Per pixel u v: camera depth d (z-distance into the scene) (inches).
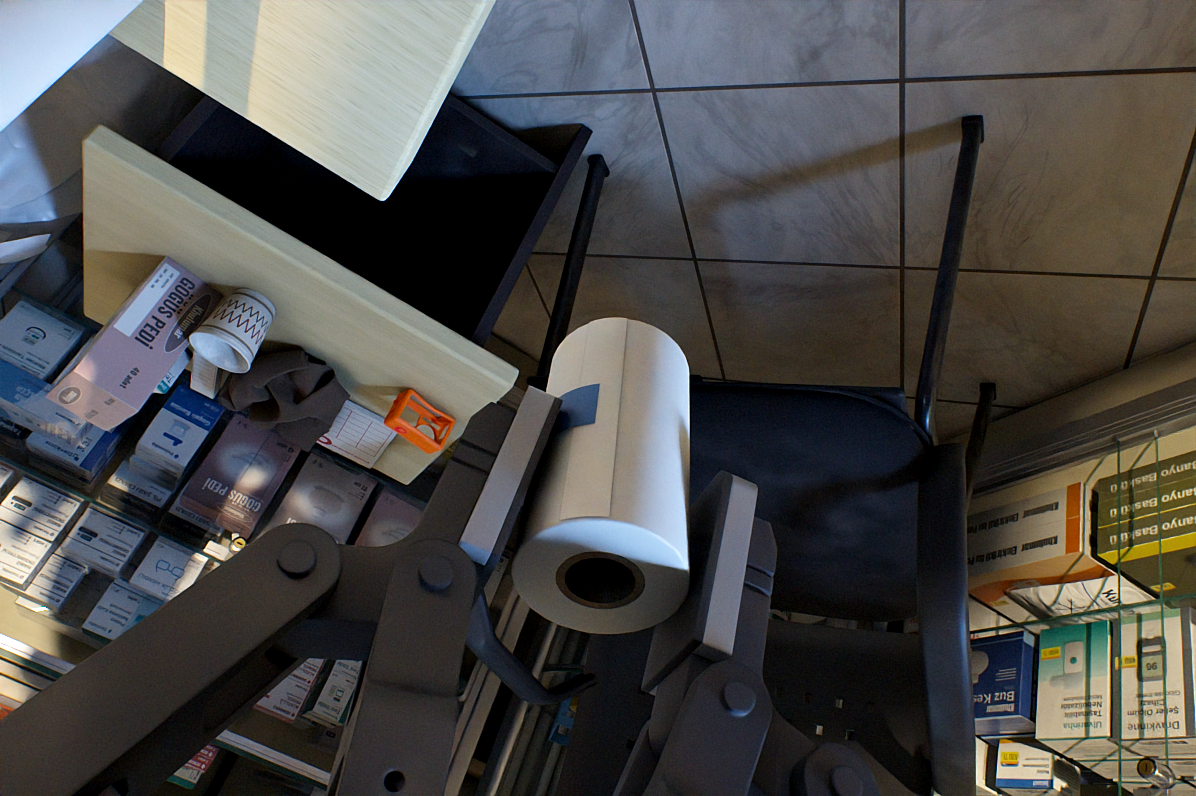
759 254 53.75
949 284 38.30
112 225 38.69
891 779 43.12
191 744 4.65
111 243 39.99
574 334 7.21
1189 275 45.30
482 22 11.37
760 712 5.13
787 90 44.01
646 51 44.77
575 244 48.65
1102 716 44.50
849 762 5.12
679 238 54.82
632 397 6.38
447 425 43.62
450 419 42.94
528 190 49.40
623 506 5.53
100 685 4.06
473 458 5.80
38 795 3.73
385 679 4.50
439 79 11.46
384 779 4.14
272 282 38.30
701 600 5.52
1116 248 45.38
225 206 35.99
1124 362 51.49
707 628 5.41
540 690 47.37
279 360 41.40
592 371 6.62
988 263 48.77
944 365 56.51
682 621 5.71
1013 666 50.37
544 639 64.34
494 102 50.67
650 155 50.18
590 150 51.30
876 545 39.06
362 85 11.97
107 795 4.06
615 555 5.61
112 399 36.89
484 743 92.91
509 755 59.98
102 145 34.52
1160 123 39.39
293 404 42.15
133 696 4.08
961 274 50.00
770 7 40.78
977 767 53.17
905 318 54.22
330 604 4.87
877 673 45.88
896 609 43.71
